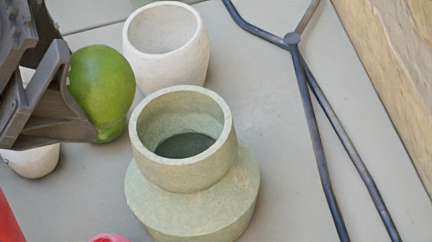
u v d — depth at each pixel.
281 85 1.140
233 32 1.205
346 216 1.013
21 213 1.055
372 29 1.073
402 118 1.049
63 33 1.235
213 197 0.949
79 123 0.720
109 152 1.099
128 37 1.110
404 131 1.056
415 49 0.946
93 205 1.053
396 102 1.055
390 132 1.079
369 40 1.097
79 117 0.714
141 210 0.970
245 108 1.122
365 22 1.093
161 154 1.047
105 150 1.101
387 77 1.062
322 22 1.202
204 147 1.054
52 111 0.699
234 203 0.959
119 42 1.213
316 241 0.996
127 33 1.100
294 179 1.050
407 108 1.022
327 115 1.094
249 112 1.118
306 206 1.026
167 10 1.125
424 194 1.021
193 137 1.046
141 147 0.911
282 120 1.105
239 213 0.962
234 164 0.968
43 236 1.033
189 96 0.961
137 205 0.974
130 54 1.078
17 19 0.658
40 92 0.653
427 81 0.936
